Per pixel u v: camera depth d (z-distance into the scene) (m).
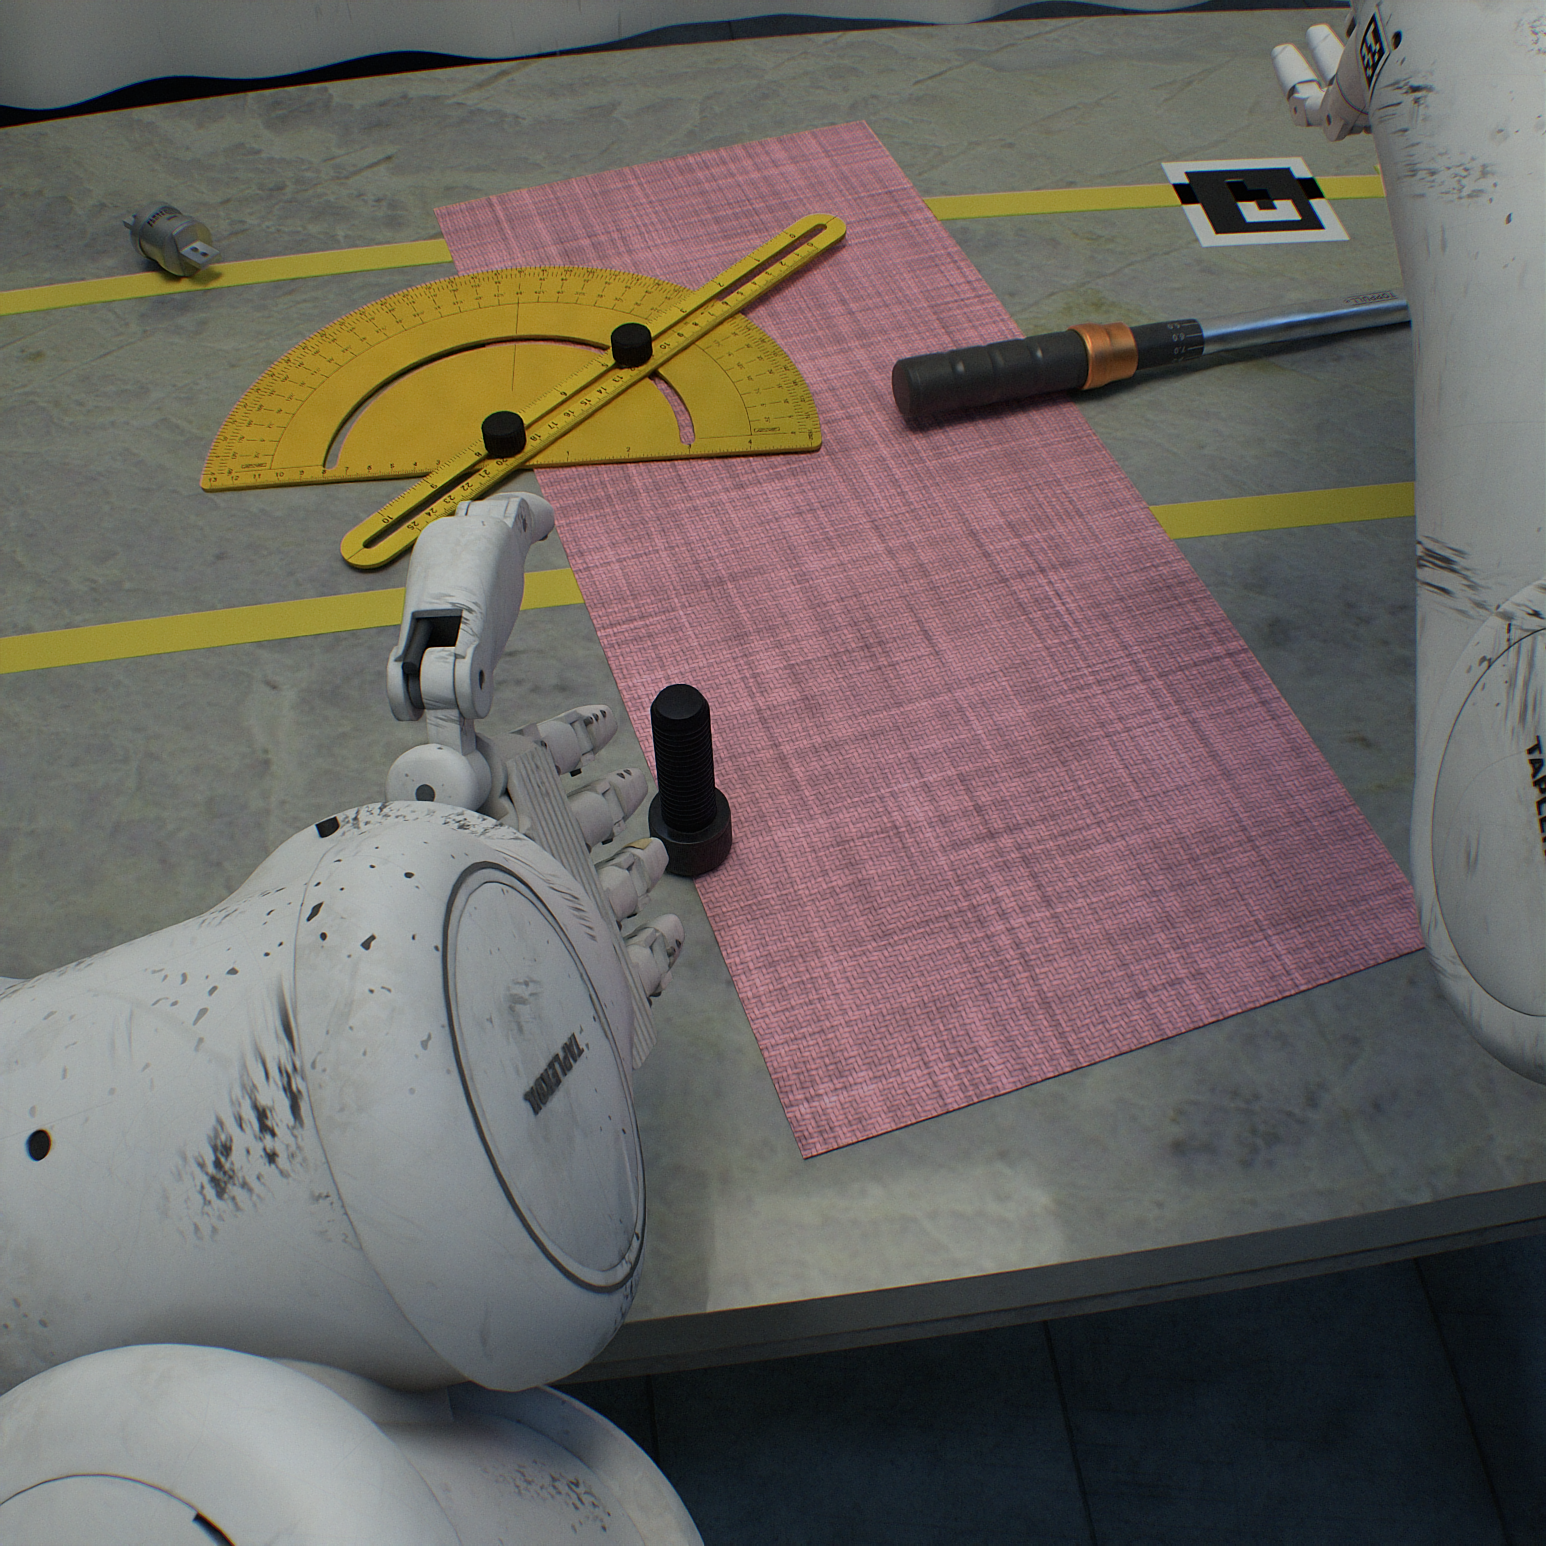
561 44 0.981
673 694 0.563
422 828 0.234
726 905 0.603
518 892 0.247
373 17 0.972
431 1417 0.229
